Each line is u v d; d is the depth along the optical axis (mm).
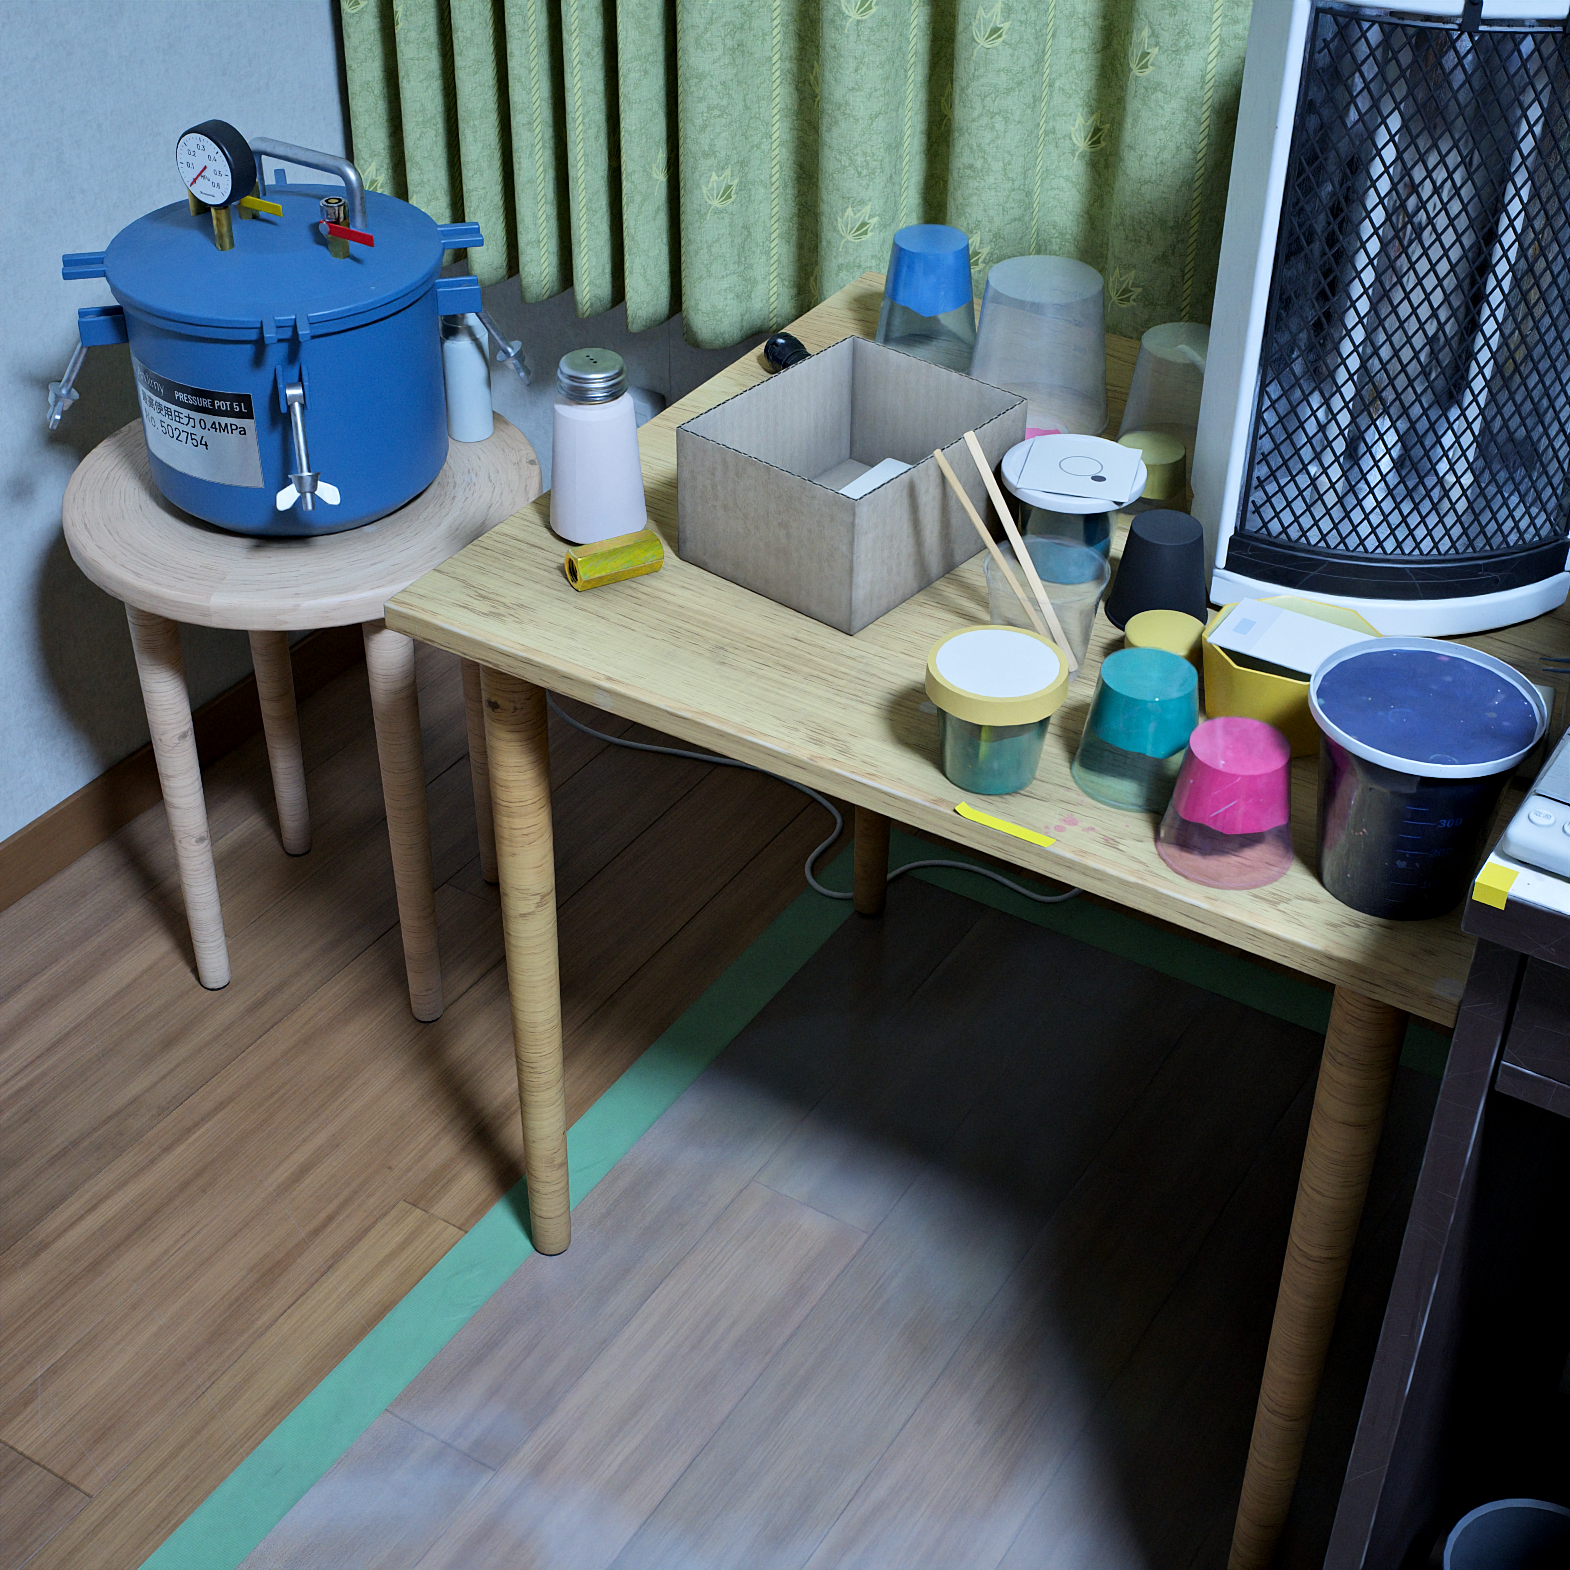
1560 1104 904
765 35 1728
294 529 1573
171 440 1556
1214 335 1291
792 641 1275
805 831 2026
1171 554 1258
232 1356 1551
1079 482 1291
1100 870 1117
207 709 2064
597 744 2128
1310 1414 1301
